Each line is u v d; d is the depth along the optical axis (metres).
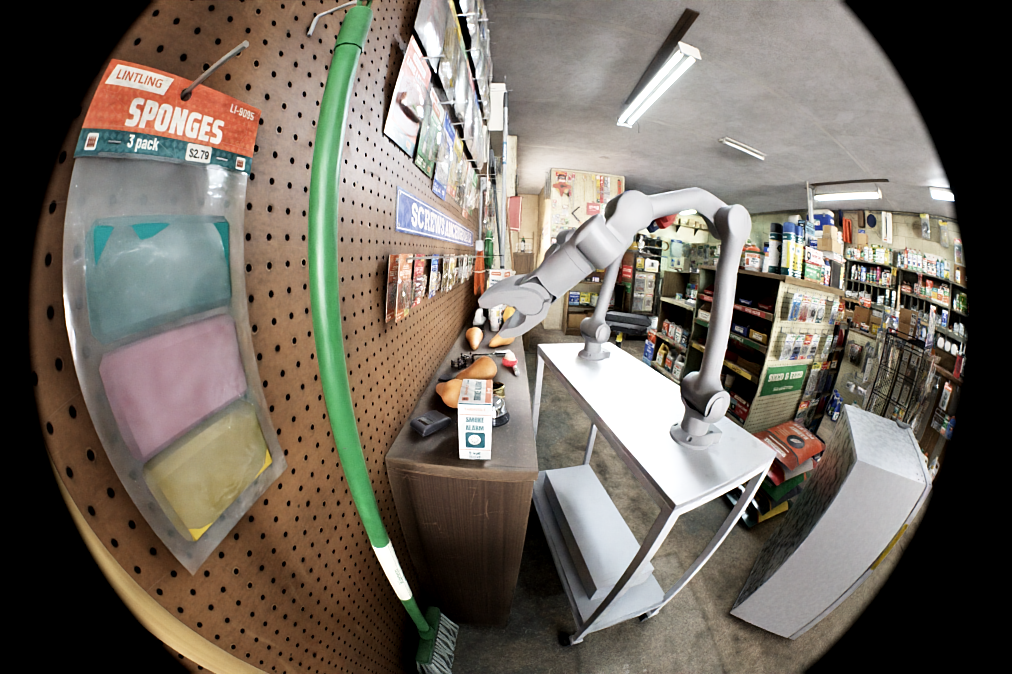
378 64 0.299
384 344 0.470
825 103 0.669
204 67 0.065
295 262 0.235
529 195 6.549
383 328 0.464
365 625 0.254
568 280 0.449
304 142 0.211
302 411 0.247
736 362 1.297
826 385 1.059
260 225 0.180
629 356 1.028
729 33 0.697
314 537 0.223
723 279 0.420
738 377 1.598
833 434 0.519
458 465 0.451
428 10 0.334
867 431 0.310
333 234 0.191
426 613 0.425
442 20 0.408
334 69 0.149
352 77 0.163
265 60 0.117
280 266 0.213
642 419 0.594
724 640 0.318
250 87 0.118
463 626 0.630
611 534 0.795
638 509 1.205
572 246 0.428
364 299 0.391
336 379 0.209
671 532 1.003
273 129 0.164
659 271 6.522
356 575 0.285
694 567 0.482
